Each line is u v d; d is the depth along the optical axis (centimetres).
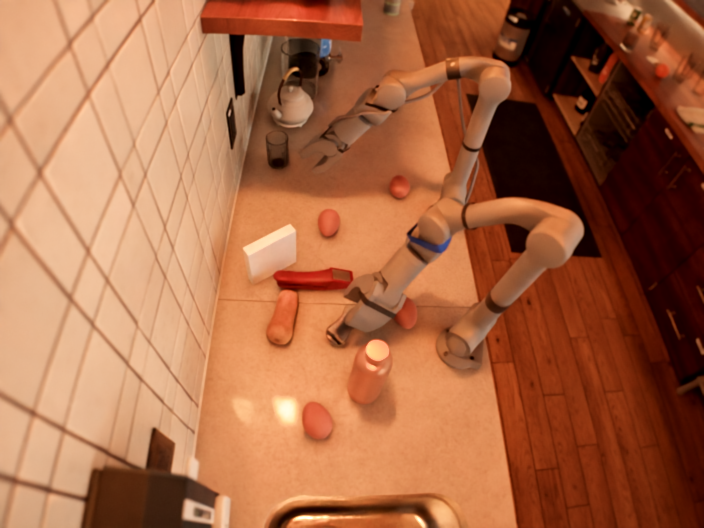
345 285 104.4
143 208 54.6
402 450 85.3
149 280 58.3
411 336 100.9
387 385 93.3
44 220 32.5
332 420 87.5
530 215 64.2
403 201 125.9
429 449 85.9
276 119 135.9
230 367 91.5
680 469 168.8
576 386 189.5
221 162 100.0
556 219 61.1
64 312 36.1
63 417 35.4
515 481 162.3
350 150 136.4
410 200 126.5
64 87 33.7
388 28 190.3
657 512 157.1
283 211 118.7
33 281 31.3
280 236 97.8
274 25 73.8
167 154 62.5
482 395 94.0
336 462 82.6
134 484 39.7
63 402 35.5
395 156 137.1
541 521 153.5
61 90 33.3
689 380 188.5
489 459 85.7
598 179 265.0
